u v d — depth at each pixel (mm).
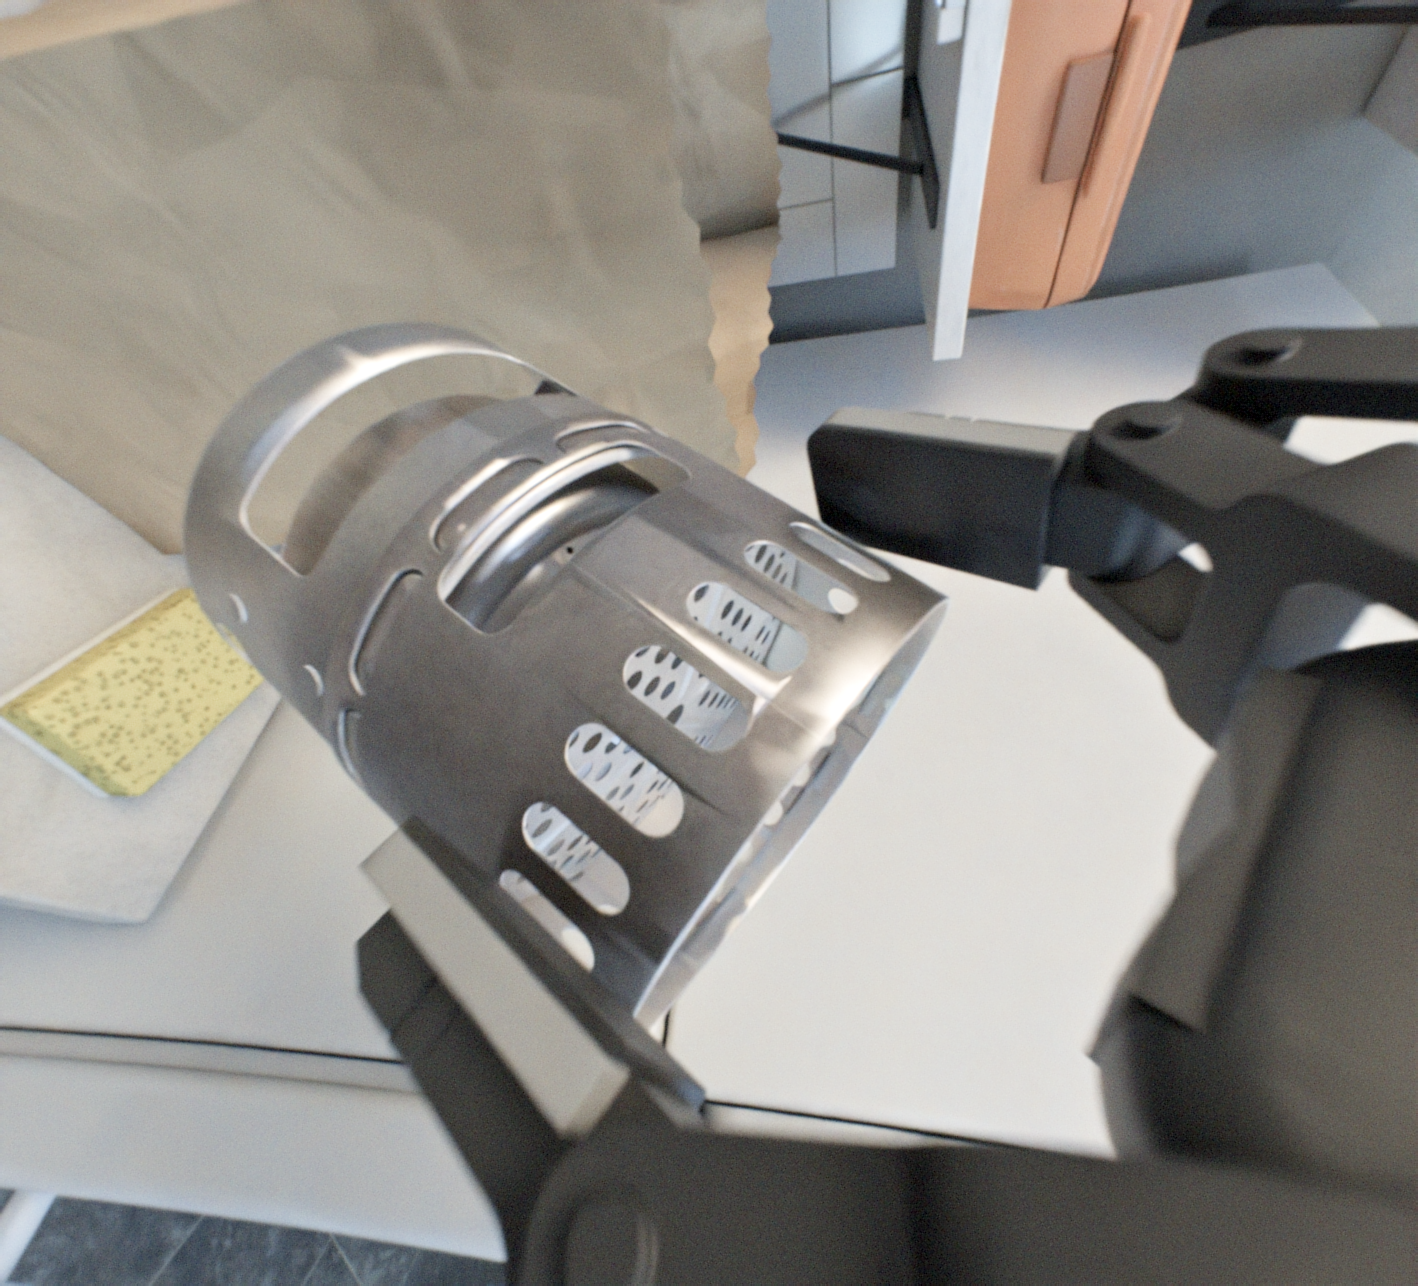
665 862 69
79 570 325
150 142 195
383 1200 287
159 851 357
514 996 50
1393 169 523
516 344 244
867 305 639
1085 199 366
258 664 109
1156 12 306
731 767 68
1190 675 74
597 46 166
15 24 295
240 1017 348
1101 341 537
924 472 90
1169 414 72
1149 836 310
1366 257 571
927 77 436
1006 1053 272
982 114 326
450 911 57
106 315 250
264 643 101
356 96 179
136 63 180
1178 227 562
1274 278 538
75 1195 322
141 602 350
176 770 365
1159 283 598
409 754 85
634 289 223
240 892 392
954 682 379
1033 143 349
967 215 362
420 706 82
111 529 338
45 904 313
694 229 203
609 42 165
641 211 197
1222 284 548
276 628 98
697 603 99
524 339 241
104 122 193
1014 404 513
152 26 172
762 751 68
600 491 106
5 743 298
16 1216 352
